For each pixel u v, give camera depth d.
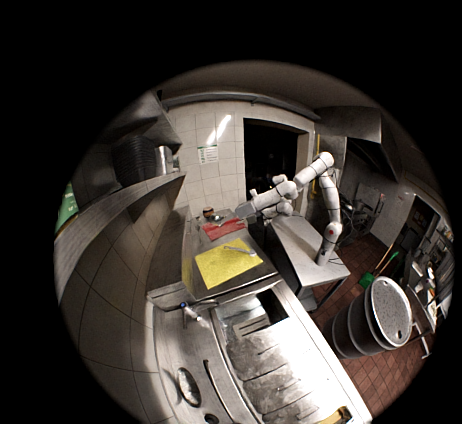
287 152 1.912
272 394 0.248
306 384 0.262
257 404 0.216
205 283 0.629
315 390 0.232
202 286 0.619
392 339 0.293
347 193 2.079
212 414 0.164
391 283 0.594
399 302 0.451
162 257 0.537
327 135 0.817
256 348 0.397
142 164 0.168
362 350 0.490
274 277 0.660
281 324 0.468
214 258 0.768
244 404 0.218
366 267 1.798
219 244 0.878
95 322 0.086
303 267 0.788
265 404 0.215
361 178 1.887
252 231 2.635
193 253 0.814
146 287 0.415
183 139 0.646
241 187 1.300
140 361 0.179
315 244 0.969
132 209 0.361
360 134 0.443
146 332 0.301
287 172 2.964
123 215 0.316
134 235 0.411
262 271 0.692
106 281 0.185
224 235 0.961
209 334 0.438
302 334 0.426
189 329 0.445
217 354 0.377
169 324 0.447
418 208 1.181
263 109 0.623
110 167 0.143
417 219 1.385
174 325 0.448
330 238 0.624
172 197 1.023
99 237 0.168
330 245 0.649
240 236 0.944
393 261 1.865
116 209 0.074
